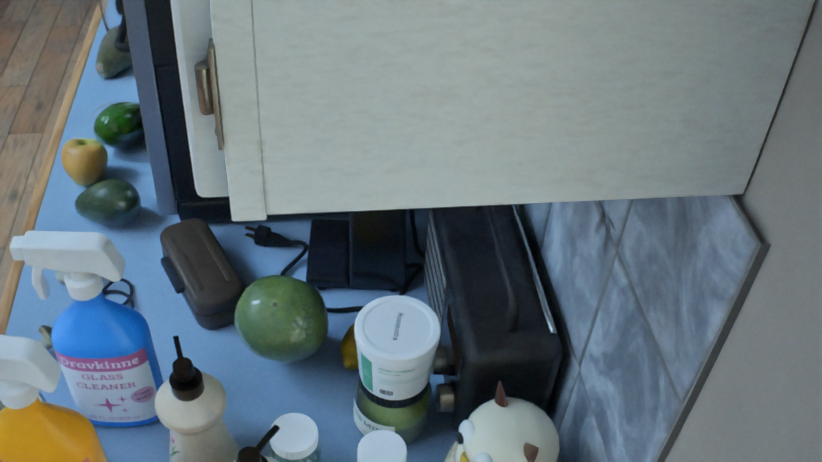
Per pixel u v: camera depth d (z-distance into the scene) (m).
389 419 0.871
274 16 0.379
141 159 1.226
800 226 0.438
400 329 0.802
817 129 0.417
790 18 0.412
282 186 0.447
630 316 0.668
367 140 0.433
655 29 0.408
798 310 0.442
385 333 0.797
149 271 1.056
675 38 0.413
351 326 0.956
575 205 0.795
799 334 0.441
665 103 0.441
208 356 0.960
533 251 0.950
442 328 0.929
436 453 0.880
